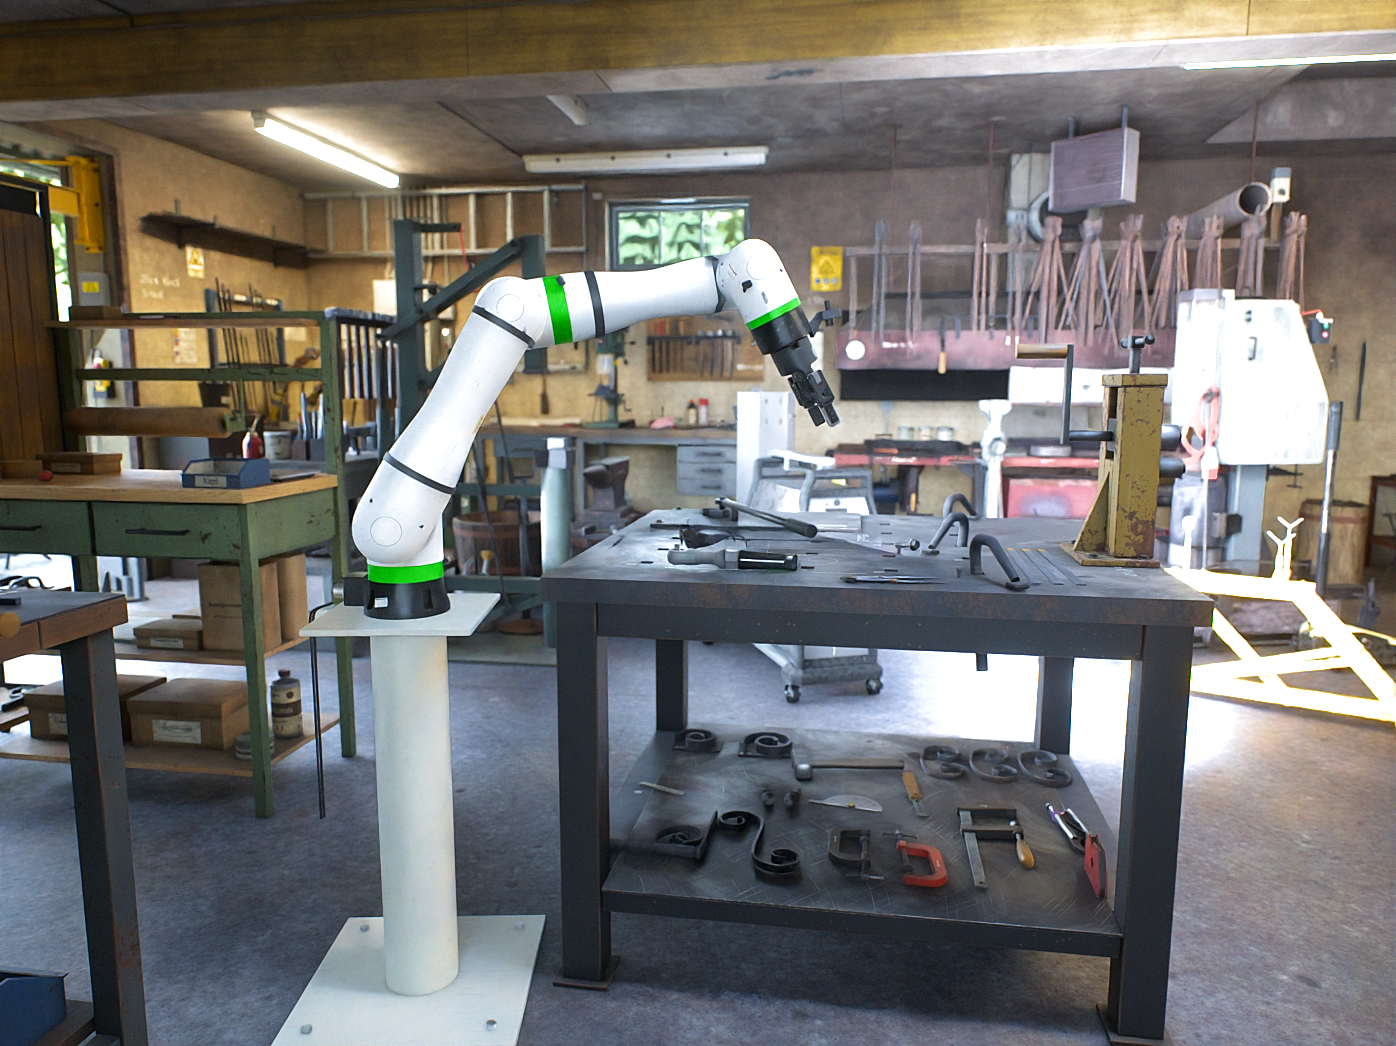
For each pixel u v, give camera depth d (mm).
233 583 2655
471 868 2381
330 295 7408
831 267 6777
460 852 2462
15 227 2917
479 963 1968
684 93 4919
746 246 1676
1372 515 6376
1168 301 5333
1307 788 2867
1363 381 6333
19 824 2613
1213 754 3130
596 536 4731
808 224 6764
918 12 3413
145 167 5740
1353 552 5519
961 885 1899
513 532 5019
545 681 3886
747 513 2359
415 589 1761
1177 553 4519
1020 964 1990
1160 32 3298
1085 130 5610
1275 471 4524
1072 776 2384
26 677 3923
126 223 5605
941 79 4685
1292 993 1897
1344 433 6394
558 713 1847
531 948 2021
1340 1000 1876
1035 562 1937
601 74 3638
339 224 7318
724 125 5521
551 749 3160
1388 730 3353
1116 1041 1743
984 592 1668
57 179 7646
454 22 3681
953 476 6840
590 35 3606
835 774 2440
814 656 3625
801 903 1831
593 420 7012
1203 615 1613
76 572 3170
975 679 3926
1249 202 5290
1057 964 1991
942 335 5323
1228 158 6281
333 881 2317
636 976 1947
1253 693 3570
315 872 2359
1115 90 4853
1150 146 5977
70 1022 1487
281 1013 1830
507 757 3091
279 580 2787
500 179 6980
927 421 6817
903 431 6336
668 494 7193
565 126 5550
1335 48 3341
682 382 7061
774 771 2458
